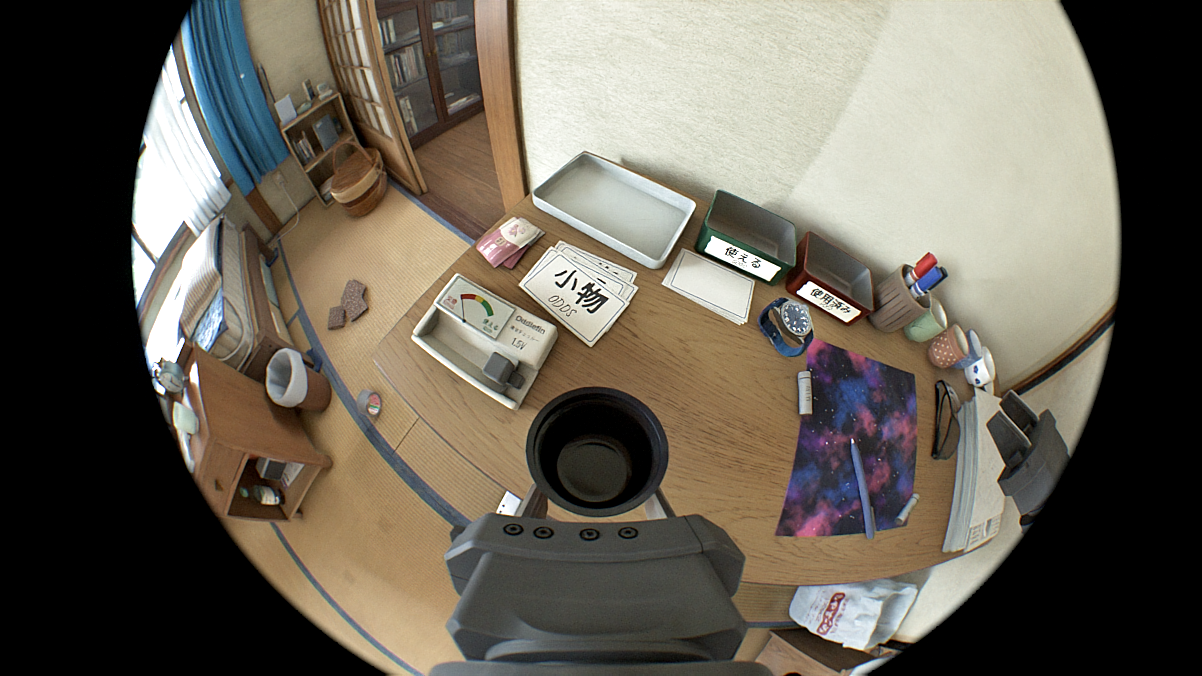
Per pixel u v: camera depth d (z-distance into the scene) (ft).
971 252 0.864
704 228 1.175
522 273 1.090
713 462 0.716
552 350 0.911
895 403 0.826
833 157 1.146
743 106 1.232
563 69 1.540
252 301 1.537
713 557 0.190
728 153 1.445
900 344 1.051
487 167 5.316
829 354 0.998
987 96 0.444
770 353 0.994
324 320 2.659
